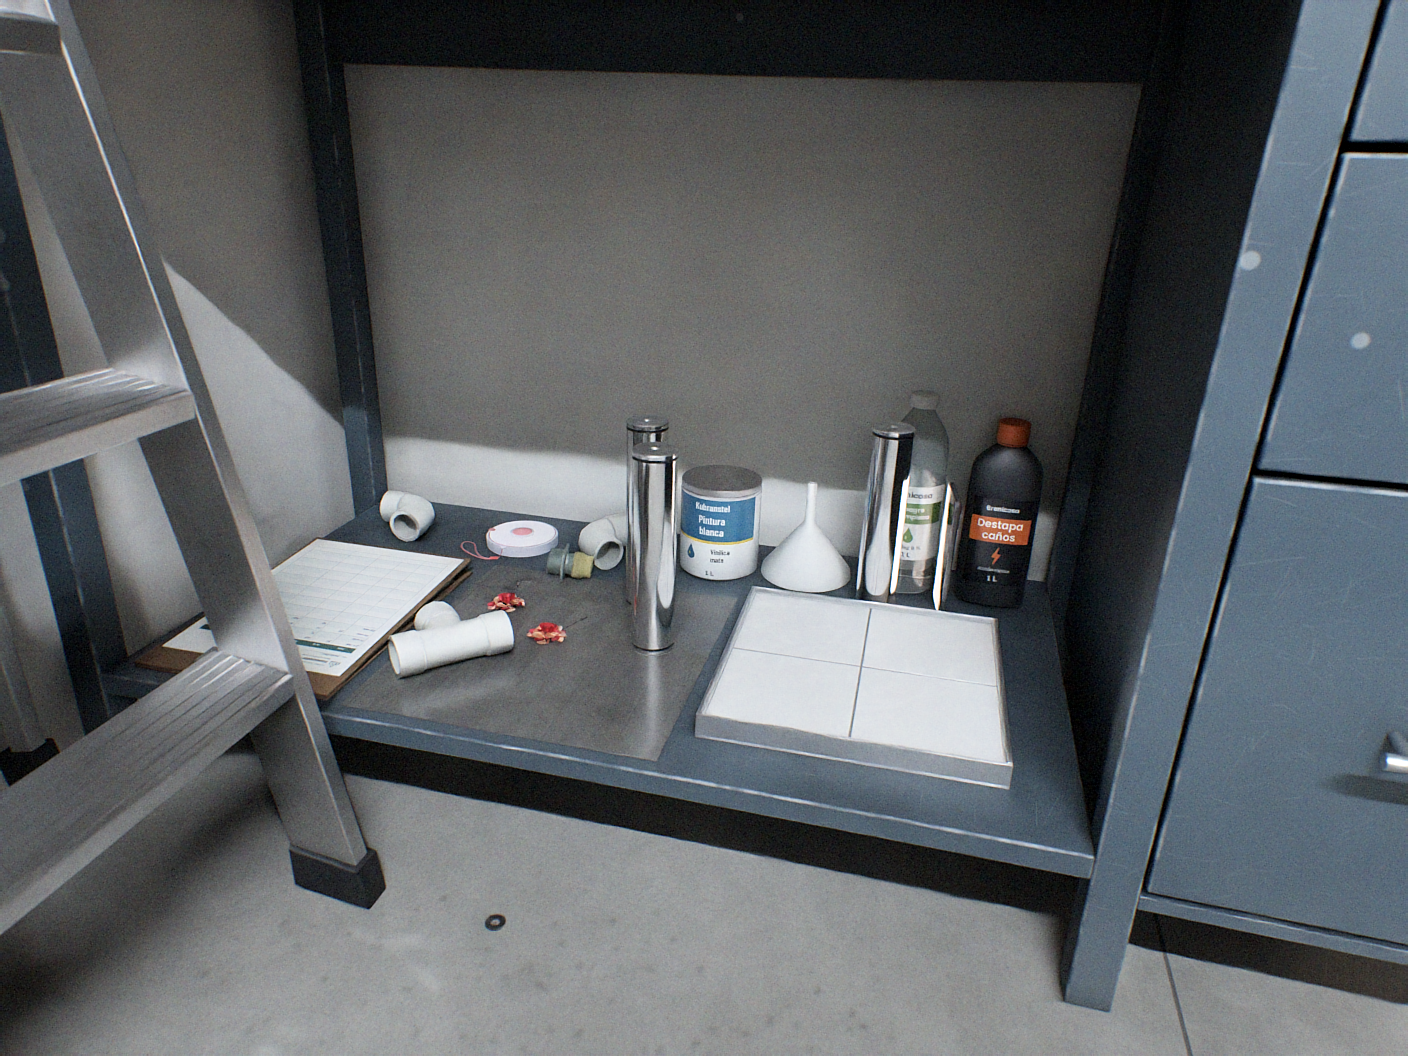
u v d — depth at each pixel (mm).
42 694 1059
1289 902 787
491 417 1475
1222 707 741
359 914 946
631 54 1175
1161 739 763
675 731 961
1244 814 769
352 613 1135
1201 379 677
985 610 1231
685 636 1139
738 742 945
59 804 685
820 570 1264
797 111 1212
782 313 1308
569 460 1469
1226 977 914
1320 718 726
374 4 1229
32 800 685
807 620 1146
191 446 790
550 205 1333
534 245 1359
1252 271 630
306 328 1409
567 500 1495
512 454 1489
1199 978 912
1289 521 680
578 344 1397
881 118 1192
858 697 994
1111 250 1137
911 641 1108
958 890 1002
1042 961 921
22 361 902
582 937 927
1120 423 1083
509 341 1422
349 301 1379
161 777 725
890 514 1151
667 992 872
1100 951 848
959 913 973
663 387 1389
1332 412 649
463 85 1302
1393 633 691
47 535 973
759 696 989
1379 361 631
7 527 995
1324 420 652
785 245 1275
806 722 949
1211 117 861
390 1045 816
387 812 1084
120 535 1132
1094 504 1179
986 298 1238
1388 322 622
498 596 1193
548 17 1184
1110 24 1047
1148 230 1072
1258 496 679
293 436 1410
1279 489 674
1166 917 980
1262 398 656
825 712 966
